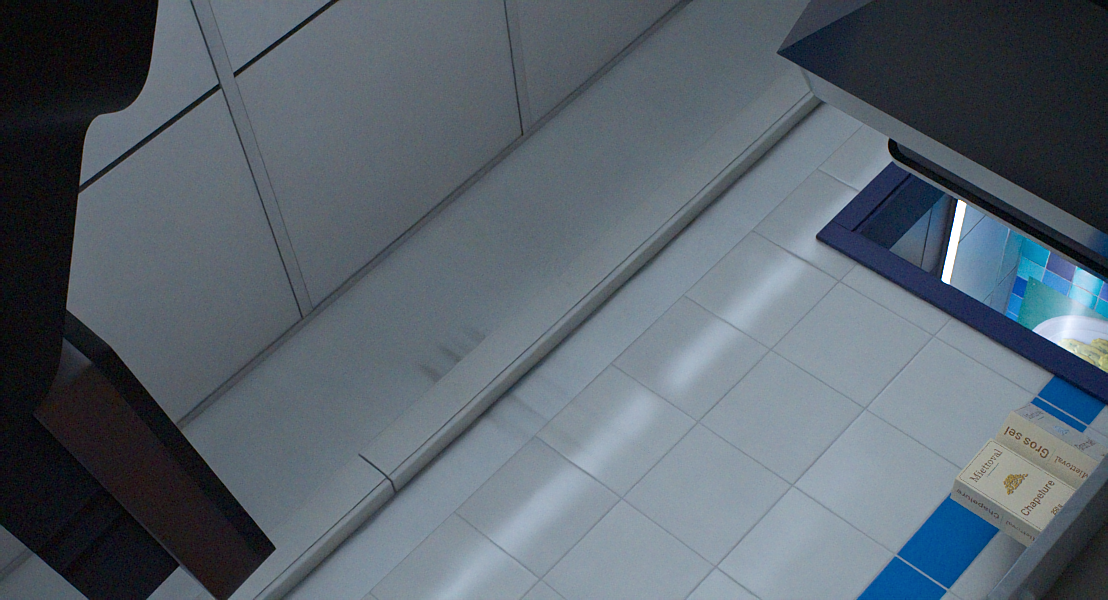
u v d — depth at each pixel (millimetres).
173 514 114
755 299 2687
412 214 2841
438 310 2757
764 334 2640
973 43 290
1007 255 5359
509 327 2658
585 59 2995
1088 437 2306
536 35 2827
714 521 2432
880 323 2624
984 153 299
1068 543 2171
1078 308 5450
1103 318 5390
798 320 2649
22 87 75
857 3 302
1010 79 288
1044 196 296
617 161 2925
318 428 2633
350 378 2689
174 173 2316
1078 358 2529
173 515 114
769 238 2766
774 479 2465
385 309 2774
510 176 2934
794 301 2674
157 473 110
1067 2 275
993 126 295
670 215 2767
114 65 79
